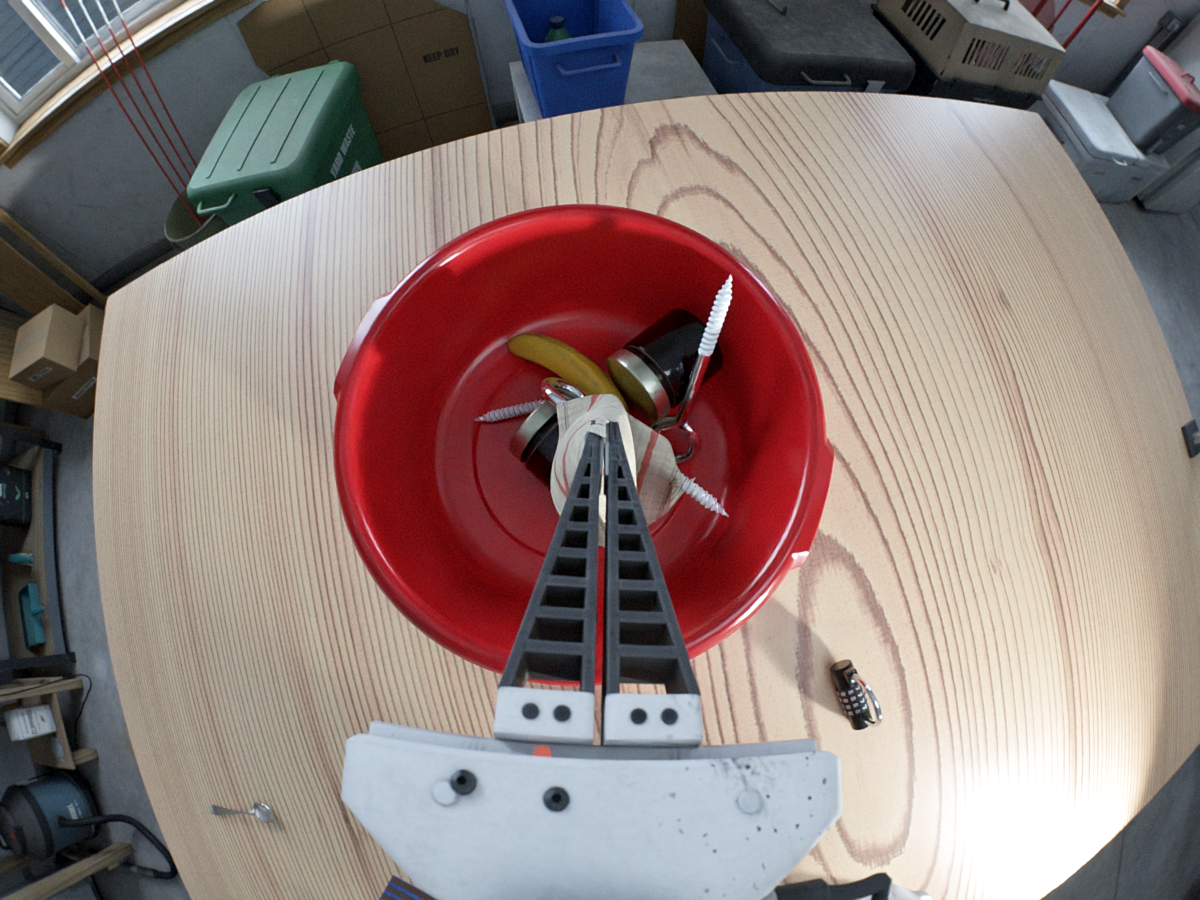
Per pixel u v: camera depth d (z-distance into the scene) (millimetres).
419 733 110
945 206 571
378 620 464
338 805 420
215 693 441
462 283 424
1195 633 438
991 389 515
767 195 563
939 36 884
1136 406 515
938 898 386
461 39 1177
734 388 476
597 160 572
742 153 578
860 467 495
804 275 540
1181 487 489
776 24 892
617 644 128
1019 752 424
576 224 405
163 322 535
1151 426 509
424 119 1427
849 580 472
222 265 550
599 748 112
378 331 376
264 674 448
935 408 509
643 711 113
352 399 365
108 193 1118
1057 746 422
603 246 430
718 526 472
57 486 1336
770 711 447
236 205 951
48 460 1284
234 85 1036
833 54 873
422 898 398
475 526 481
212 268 550
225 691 442
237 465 494
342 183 571
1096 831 384
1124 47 1130
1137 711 421
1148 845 995
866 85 950
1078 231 578
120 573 465
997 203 578
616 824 90
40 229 1035
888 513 486
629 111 592
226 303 537
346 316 529
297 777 425
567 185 563
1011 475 494
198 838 397
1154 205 1553
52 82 669
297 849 405
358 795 88
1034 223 575
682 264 418
